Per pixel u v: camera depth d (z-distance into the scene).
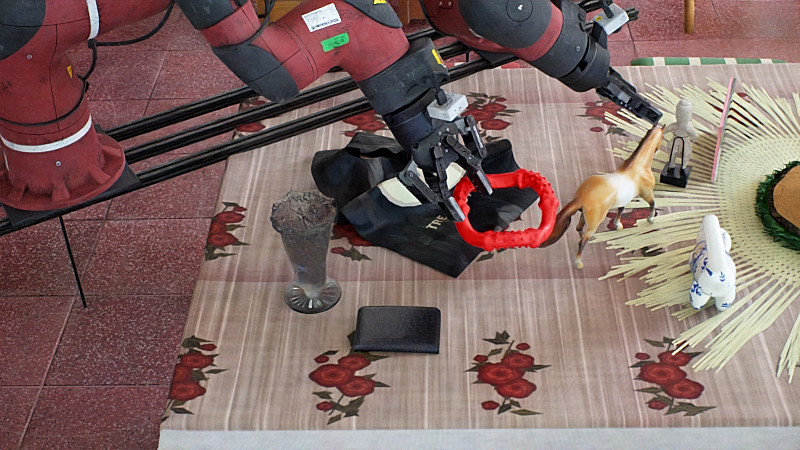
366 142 1.849
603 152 1.806
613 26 1.537
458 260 1.595
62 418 2.425
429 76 1.390
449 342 1.475
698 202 1.693
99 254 2.866
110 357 2.568
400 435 1.370
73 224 2.969
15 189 1.706
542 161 1.792
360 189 1.708
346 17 1.346
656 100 1.922
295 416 1.375
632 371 1.421
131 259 2.845
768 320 1.484
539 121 1.884
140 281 2.776
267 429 1.371
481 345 1.468
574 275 1.571
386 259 1.614
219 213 1.706
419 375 1.429
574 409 1.370
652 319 1.495
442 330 1.493
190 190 3.072
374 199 1.643
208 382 1.429
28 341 2.620
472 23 1.473
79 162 1.711
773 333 1.466
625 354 1.446
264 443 1.385
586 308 1.517
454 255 1.600
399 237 1.642
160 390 2.481
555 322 1.498
